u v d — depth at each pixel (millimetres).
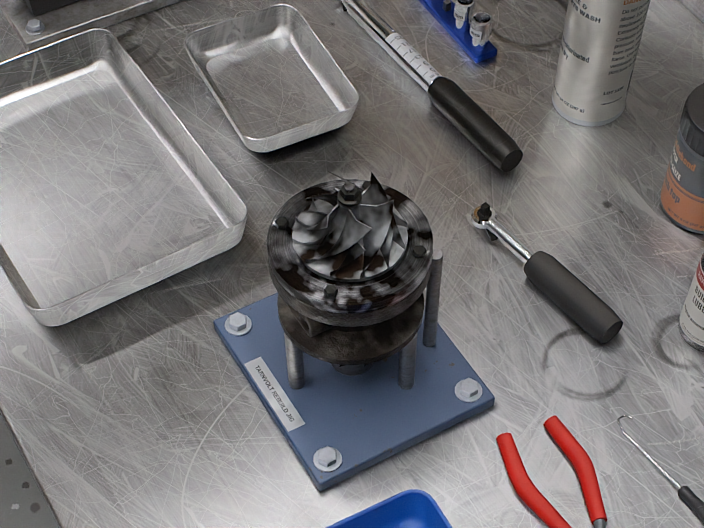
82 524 840
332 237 773
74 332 927
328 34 1114
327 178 1019
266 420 889
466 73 1092
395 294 769
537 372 919
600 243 989
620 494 864
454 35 1109
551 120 1063
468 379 889
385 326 830
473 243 985
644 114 1070
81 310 921
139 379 905
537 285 949
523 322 943
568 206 1009
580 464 862
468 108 1030
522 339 935
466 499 858
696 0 1129
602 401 906
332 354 822
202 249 945
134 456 870
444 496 859
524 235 991
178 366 912
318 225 759
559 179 1025
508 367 920
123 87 1065
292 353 851
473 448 881
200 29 1062
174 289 951
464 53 1106
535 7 1142
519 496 857
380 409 882
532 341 934
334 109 1047
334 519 847
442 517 816
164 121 1027
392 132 1049
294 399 885
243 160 1027
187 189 1004
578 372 920
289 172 1021
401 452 878
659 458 881
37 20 1086
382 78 1085
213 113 1056
